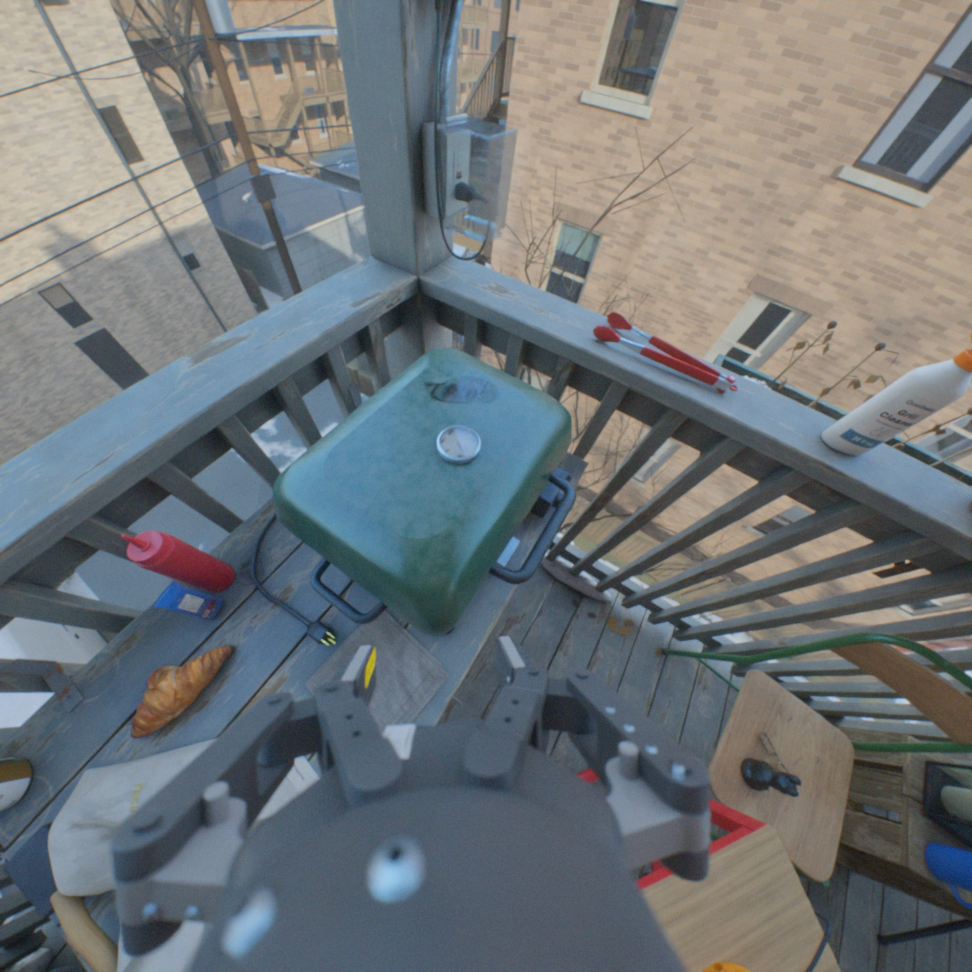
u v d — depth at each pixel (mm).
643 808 73
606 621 1395
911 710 848
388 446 410
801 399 709
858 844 761
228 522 637
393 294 660
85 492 381
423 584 337
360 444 408
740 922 463
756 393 583
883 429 467
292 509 379
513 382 495
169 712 420
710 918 464
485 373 495
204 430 474
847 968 865
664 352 611
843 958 878
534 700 100
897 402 435
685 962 437
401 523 358
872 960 874
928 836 685
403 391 461
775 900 478
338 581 573
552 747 1141
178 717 451
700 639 1269
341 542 360
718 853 514
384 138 523
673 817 71
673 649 1276
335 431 422
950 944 890
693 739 1182
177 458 522
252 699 480
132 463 411
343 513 362
